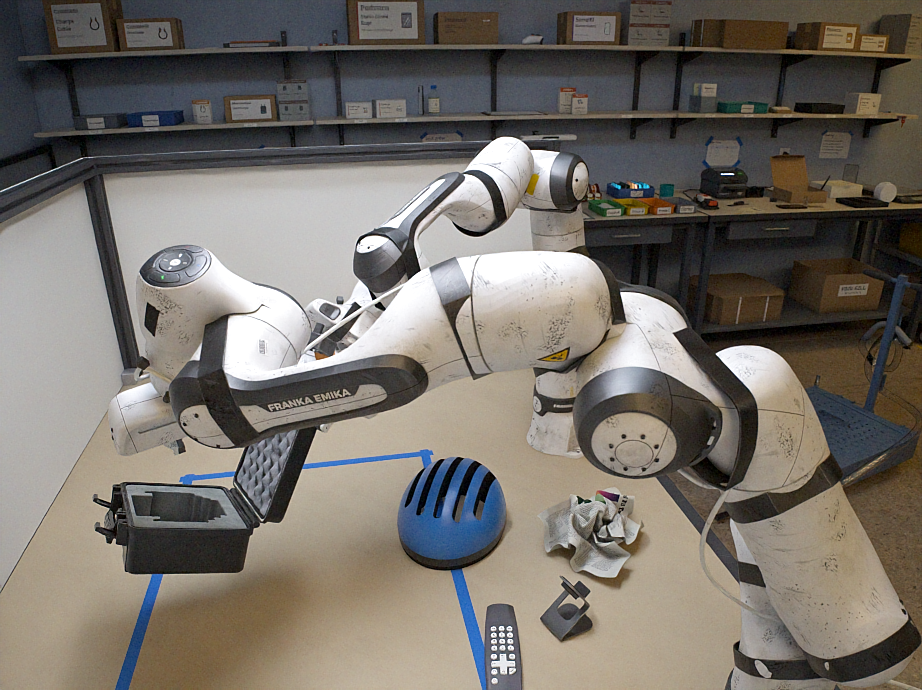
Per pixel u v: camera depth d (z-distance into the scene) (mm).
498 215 1086
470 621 1076
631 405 515
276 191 1823
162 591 1135
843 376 3617
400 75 3431
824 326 4306
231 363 615
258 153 1737
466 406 1753
